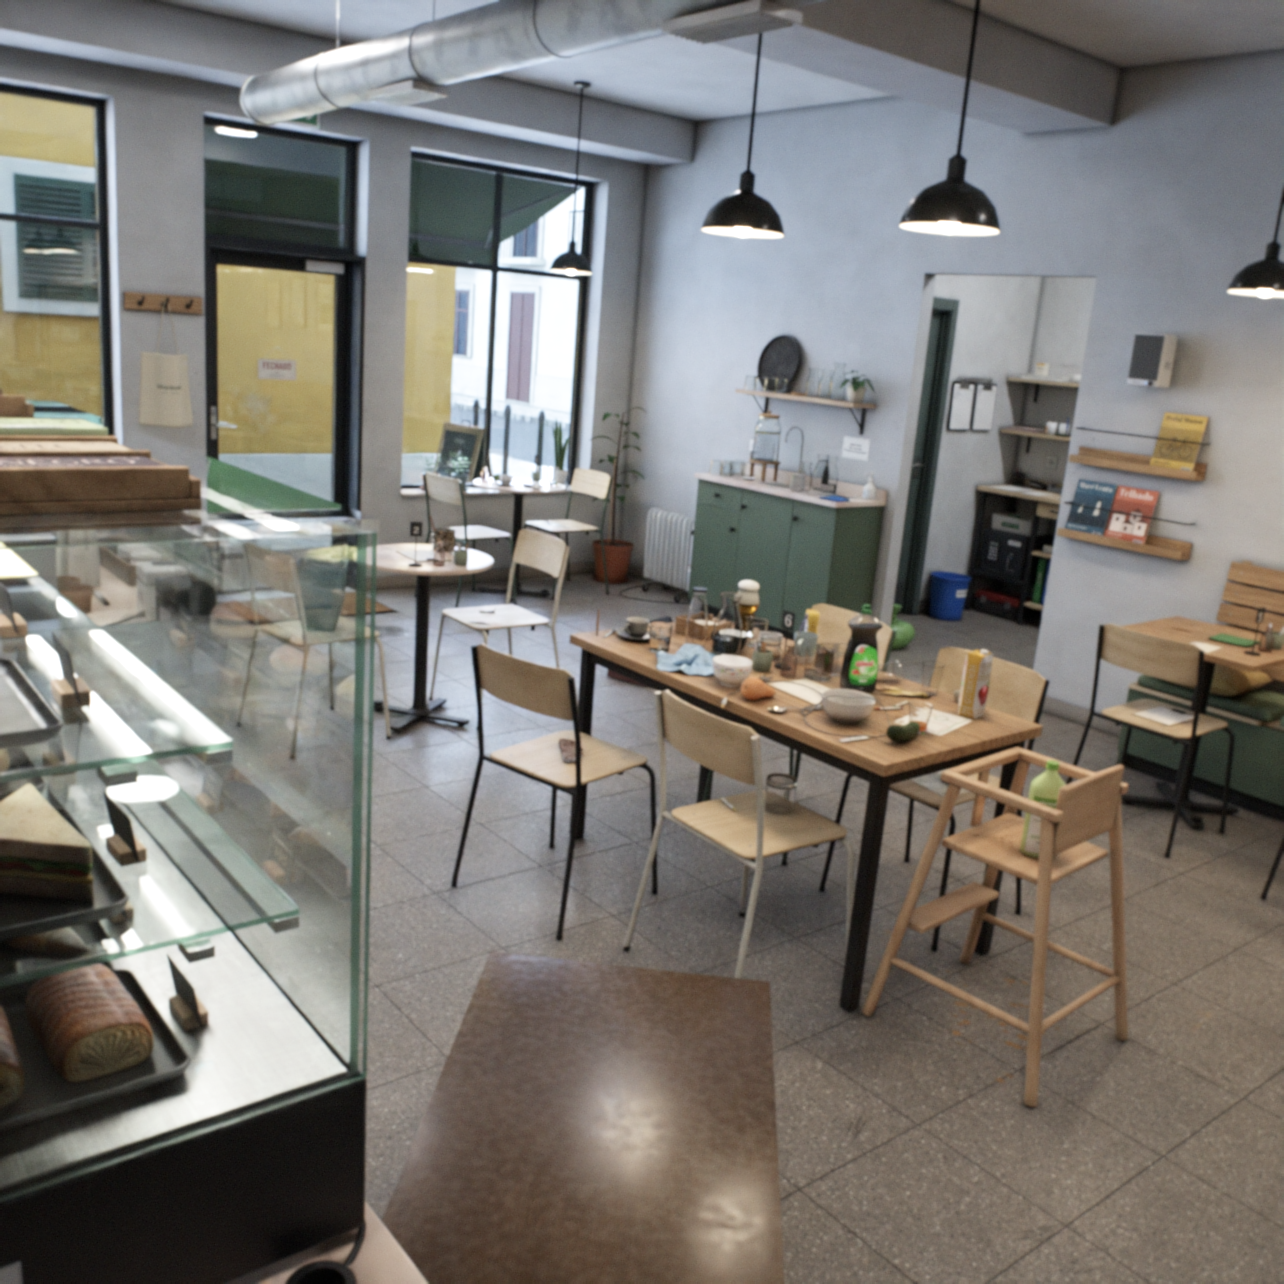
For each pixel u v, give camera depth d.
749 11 3.088
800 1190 2.547
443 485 7.290
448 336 10.641
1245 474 5.314
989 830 3.176
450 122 7.082
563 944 3.494
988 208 3.027
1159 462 5.561
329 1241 1.003
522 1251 1.727
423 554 5.203
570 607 7.723
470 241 9.279
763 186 7.457
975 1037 3.177
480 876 3.881
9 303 8.398
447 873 3.883
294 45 6.180
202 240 6.599
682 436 8.296
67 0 5.497
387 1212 1.781
